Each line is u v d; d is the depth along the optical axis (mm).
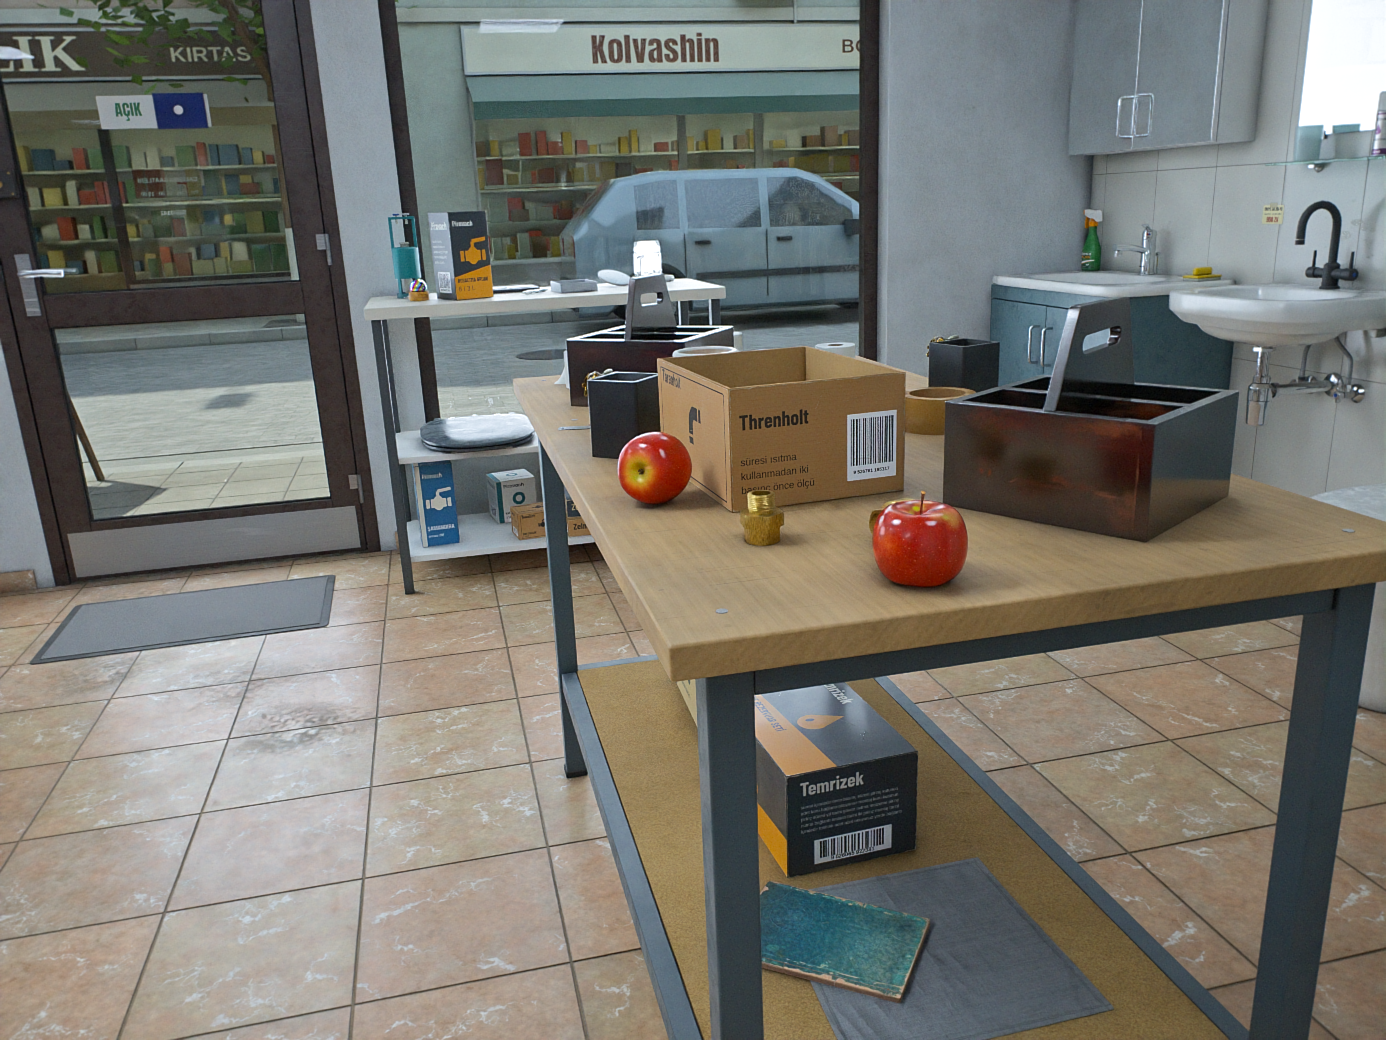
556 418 1666
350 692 2724
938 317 4147
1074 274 3992
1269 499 1080
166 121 3356
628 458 1131
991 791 1697
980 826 1603
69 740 2531
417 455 3336
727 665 798
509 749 2399
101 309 3453
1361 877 1834
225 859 2028
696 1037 1221
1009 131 4015
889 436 1147
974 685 2614
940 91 3912
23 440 3495
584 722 1985
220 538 3730
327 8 3375
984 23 3883
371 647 3005
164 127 3359
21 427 3483
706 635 799
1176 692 2532
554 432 1560
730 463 1100
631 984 1655
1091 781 2168
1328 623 982
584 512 1193
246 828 2130
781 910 1417
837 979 1289
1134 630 928
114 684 2834
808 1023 1233
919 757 1808
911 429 1451
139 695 2764
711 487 1170
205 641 3093
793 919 1398
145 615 3314
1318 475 3213
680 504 1154
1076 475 996
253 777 2325
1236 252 3440
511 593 3385
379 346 3193
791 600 862
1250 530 986
